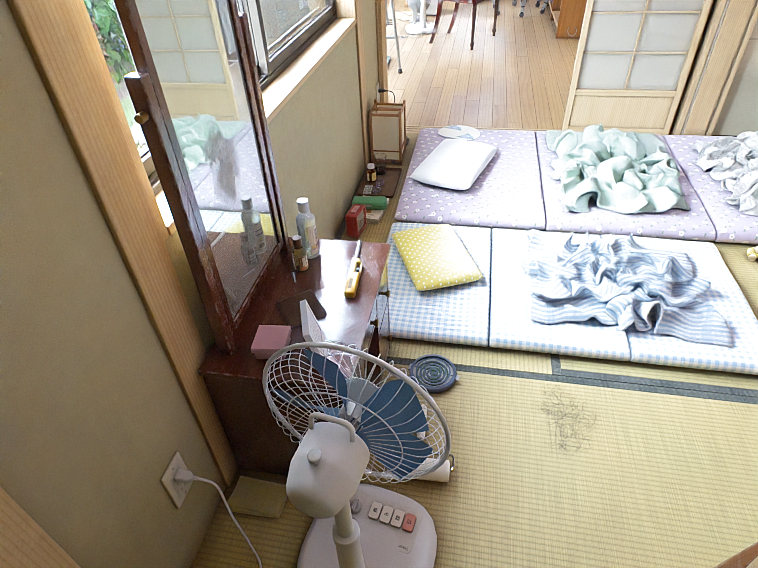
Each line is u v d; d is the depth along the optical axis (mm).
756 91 2652
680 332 1634
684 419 1460
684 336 1621
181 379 1082
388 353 1711
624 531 1228
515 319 1735
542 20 5059
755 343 1599
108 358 866
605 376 1593
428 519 1236
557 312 1731
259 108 1203
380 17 2715
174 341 1040
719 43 2497
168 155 856
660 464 1357
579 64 2697
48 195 715
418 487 1339
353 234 2233
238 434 1292
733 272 1949
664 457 1372
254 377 1111
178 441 1110
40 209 703
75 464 810
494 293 1837
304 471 748
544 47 4346
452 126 2968
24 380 701
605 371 1608
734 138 2494
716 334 1620
